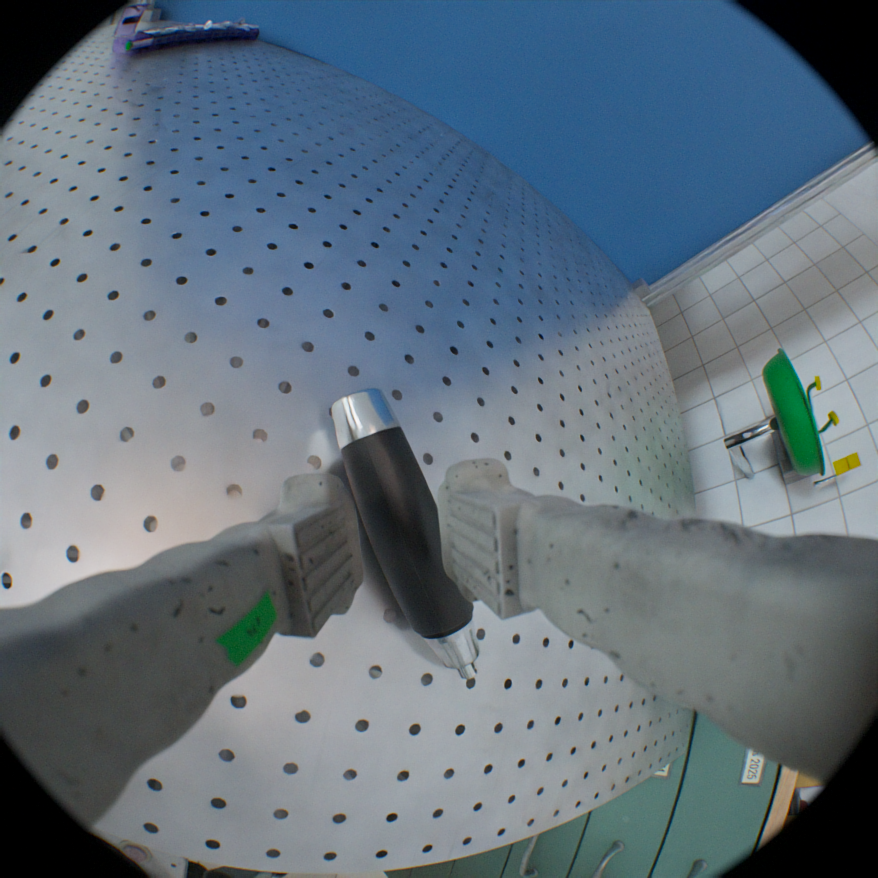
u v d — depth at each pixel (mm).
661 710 211
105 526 85
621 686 193
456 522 87
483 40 287
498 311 258
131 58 133
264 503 124
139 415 104
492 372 225
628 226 505
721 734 223
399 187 259
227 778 70
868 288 396
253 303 149
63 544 72
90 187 104
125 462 96
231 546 51
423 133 355
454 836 95
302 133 222
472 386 210
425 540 122
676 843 149
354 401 128
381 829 85
